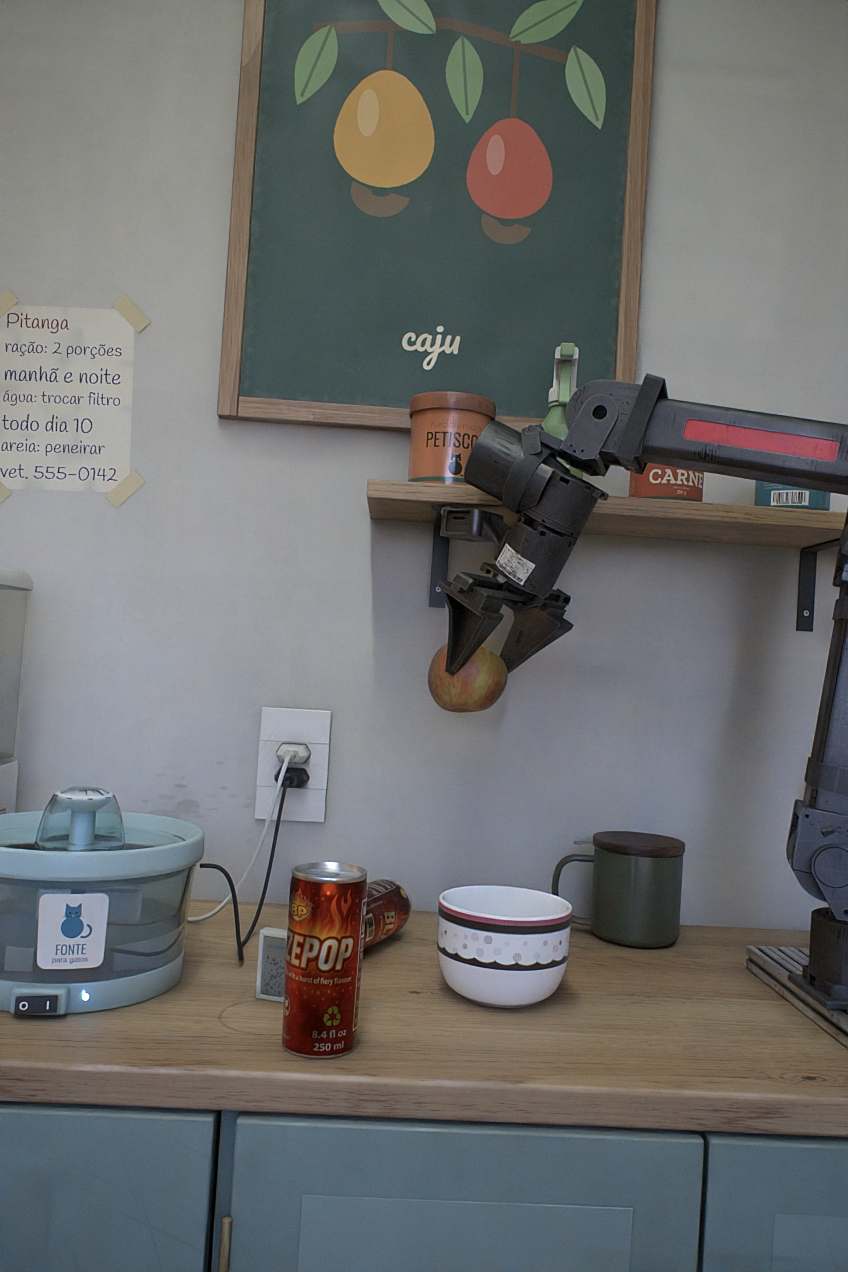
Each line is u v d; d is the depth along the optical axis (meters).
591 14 1.106
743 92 1.125
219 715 1.085
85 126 1.092
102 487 1.083
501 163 1.098
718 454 0.828
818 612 1.116
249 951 0.900
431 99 1.096
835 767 0.793
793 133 1.126
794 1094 0.661
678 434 0.837
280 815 0.987
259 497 1.092
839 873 0.779
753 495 1.115
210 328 1.093
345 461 1.097
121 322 1.088
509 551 0.884
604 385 0.850
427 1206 0.640
